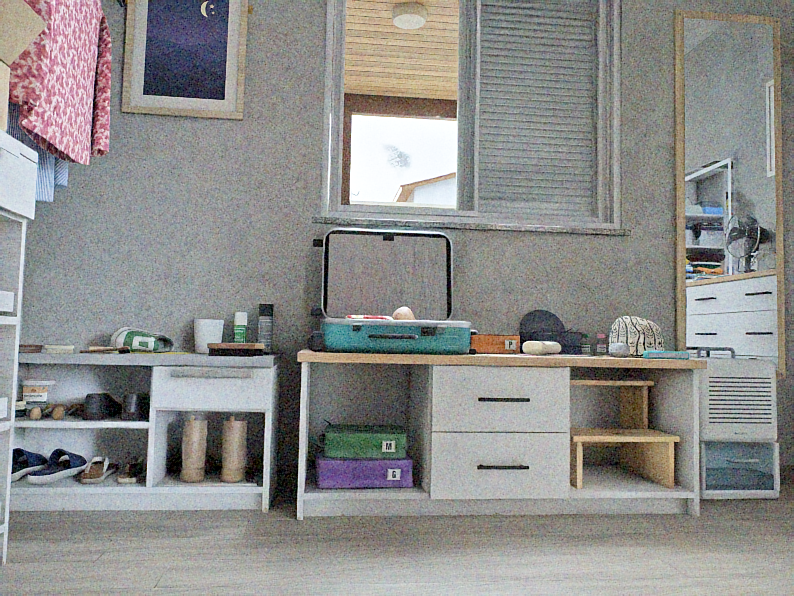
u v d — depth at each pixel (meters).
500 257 2.615
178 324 2.462
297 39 2.579
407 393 2.523
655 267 2.684
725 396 2.411
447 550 1.743
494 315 2.598
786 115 2.791
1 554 1.554
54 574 1.509
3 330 1.585
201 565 1.590
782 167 2.774
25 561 1.590
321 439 2.168
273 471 2.271
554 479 2.077
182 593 1.415
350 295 2.416
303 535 1.847
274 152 2.542
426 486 2.055
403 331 2.059
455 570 1.593
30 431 2.365
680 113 2.715
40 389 2.271
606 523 2.038
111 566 1.569
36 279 2.416
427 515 2.085
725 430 2.403
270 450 2.107
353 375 2.505
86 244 2.444
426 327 2.057
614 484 2.233
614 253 2.668
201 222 2.495
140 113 2.485
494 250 2.614
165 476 2.205
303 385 2.028
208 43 2.529
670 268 2.691
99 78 2.165
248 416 2.452
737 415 2.411
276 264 2.516
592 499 2.147
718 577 1.586
